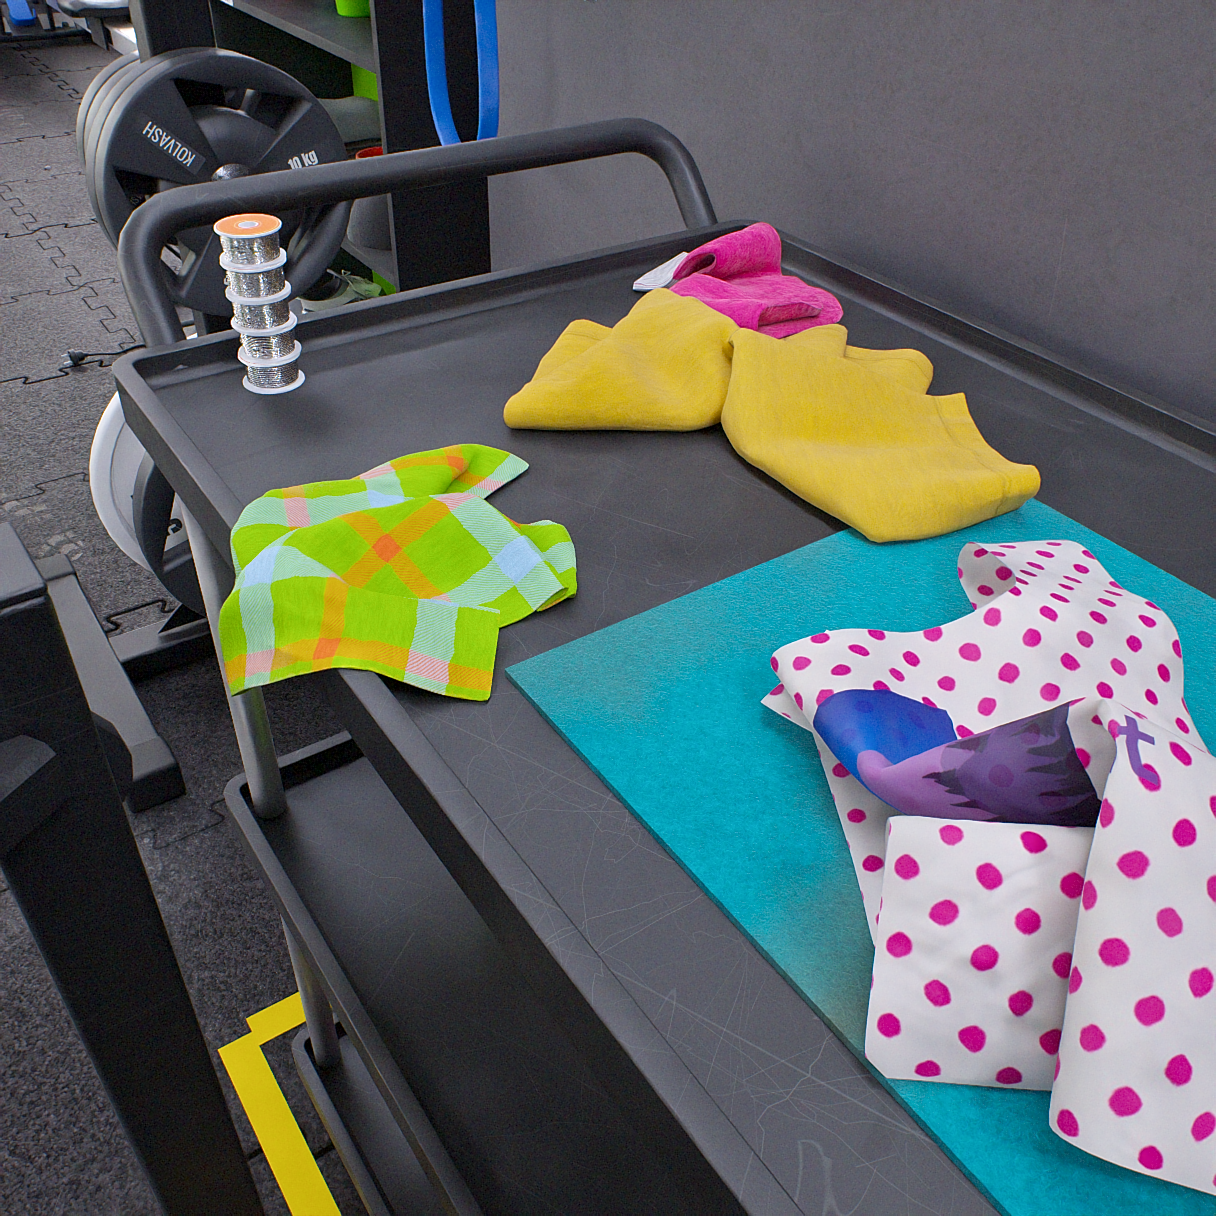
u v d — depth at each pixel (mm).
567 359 704
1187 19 623
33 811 416
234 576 749
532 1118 693
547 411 627
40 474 2226
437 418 652
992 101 740
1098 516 587
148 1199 1133
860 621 504
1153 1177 309
